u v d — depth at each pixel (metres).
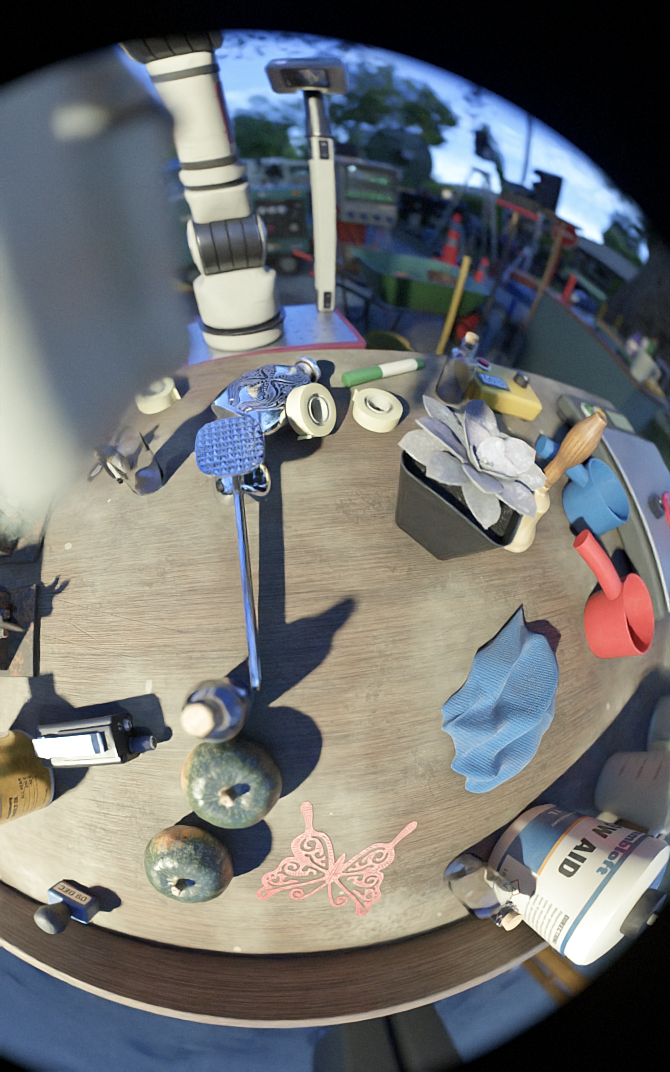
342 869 0.168
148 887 0.179
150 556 0.284
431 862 0.153
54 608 0.283
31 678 0.262
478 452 0.162
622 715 0.137
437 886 0.140
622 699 0.144
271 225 1.628
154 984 0.090
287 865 0.177
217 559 0.273
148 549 0.286
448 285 0.916
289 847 0.184
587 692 0.166
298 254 1.213
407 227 3.170
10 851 0.195
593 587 0.196
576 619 0.193
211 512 0.289
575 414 0.233
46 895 0.173
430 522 0.203
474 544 0.173
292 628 0.244
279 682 0.232
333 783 0.198
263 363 0.356
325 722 0.216
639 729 0.117
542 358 0.967
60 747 0.195
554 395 0.285
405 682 0.215
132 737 0.220
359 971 0.094
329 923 0.146
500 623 0.213
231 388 0.286
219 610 0.258
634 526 0.163
